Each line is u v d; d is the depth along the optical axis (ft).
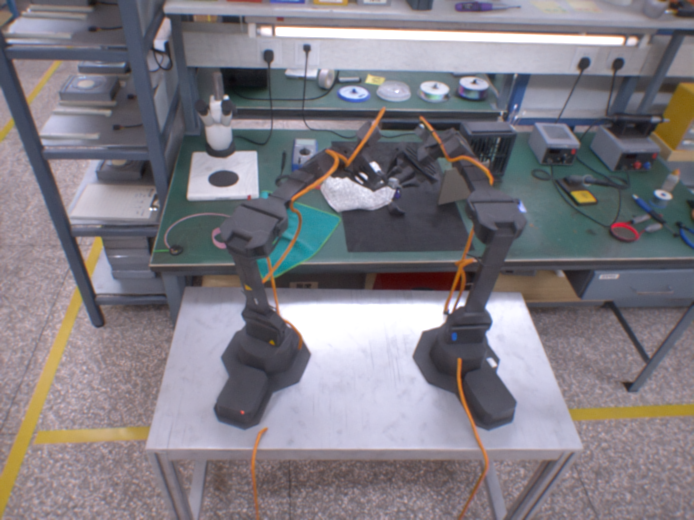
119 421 6.182
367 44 5.979
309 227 5.143
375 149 6.315
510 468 6.010
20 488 5.554
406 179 4.667
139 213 6.353
